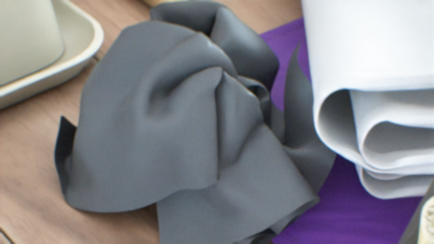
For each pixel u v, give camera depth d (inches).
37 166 20.09
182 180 18.00
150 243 18.53
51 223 18.93
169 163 17.81
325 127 17.72
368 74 16.84
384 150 17.64
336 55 17.84
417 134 17.96
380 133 18.13
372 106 17.16
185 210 18.60
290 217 17.91
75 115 21.23
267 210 17.94
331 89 16.75
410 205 19.10
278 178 18.00
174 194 18.69
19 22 21.18
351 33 18.52
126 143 17.91
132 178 18.04
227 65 17.88
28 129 20.92
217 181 17.85
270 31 23.31
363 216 18.90
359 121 17.23
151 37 18.57
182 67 17.78
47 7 21.67
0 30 21.00
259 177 18.07
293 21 23.59
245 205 18.00
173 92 17.91
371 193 19.03
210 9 20.25
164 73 17.69
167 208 18.66
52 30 21.88
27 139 20.69
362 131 16.93
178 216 18.59
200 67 17.90
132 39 18.65
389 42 18.26
